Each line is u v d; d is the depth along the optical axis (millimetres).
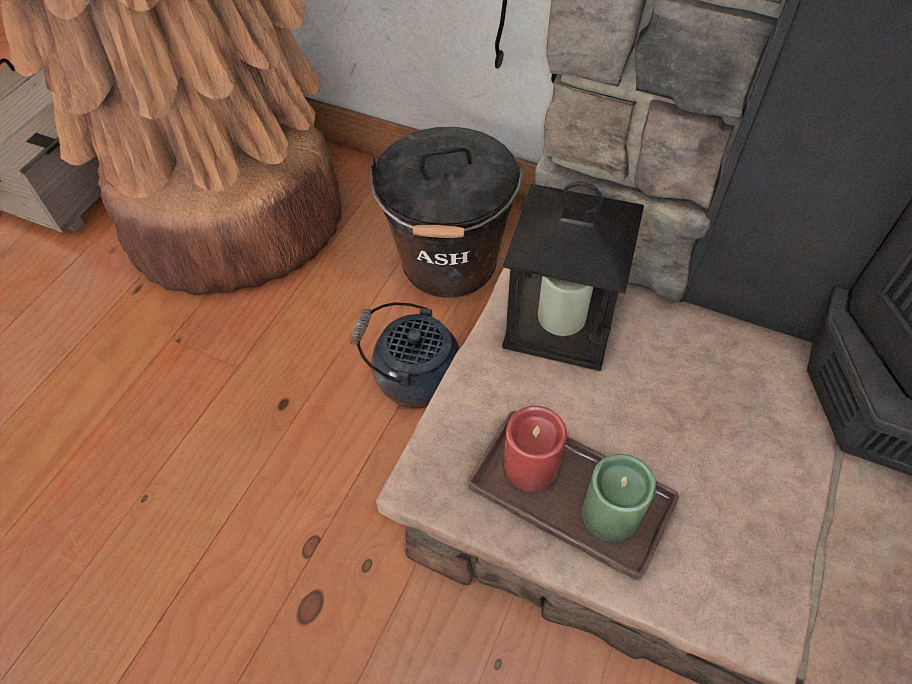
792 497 947
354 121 1702
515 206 1653
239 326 1469
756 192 930
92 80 1113
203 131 1218
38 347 1450
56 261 1584
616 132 972
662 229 1036
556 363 1078
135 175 1261
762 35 786
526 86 1437
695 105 876
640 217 978
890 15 710
